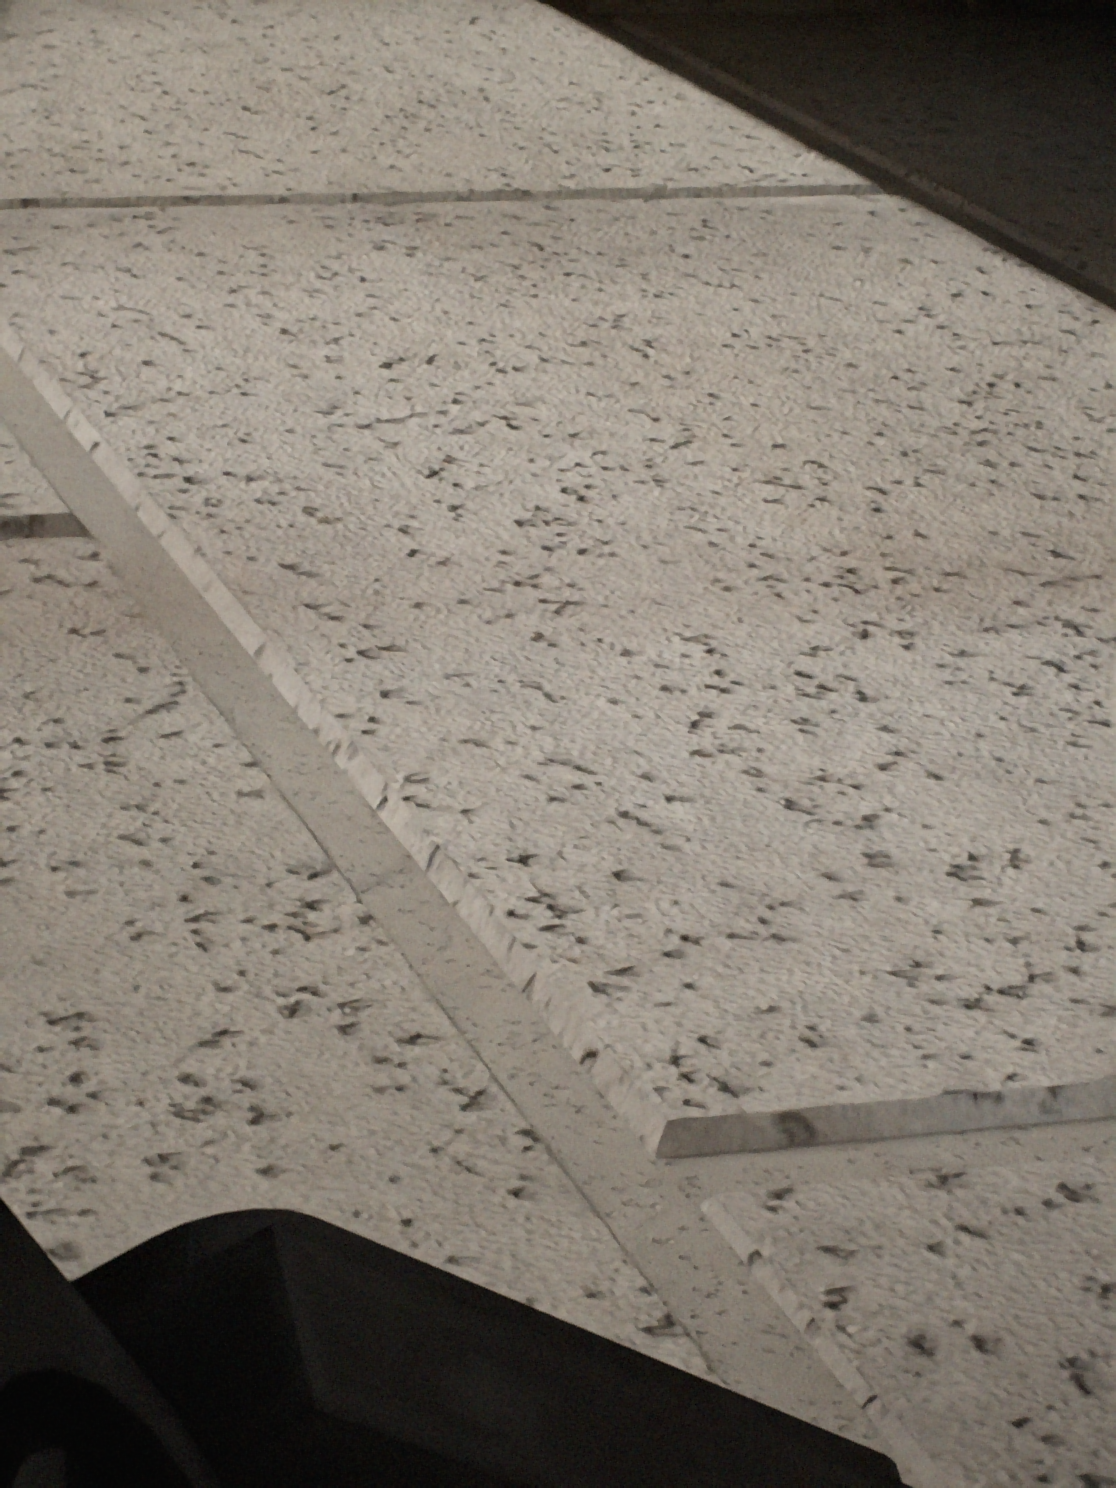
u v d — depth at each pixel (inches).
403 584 21.31
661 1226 14.64
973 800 18.67
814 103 34.97
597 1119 15.47
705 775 18.79
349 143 32.27
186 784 18.36
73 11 37.25
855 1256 14.38
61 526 22.17
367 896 17.48
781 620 21.08
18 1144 14.77
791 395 25.45
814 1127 15.38
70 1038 15.67
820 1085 15.58
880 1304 14.04
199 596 21.30
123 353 25.55
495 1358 4.28
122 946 16.56
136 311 26.60
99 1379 3.81
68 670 19.76
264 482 22.98
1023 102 35.55
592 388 25.35
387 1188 14.59
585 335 26.63
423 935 17.10
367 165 31.51
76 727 19.00
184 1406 4.00
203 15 37.41
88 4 37.64
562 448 23.99
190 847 17.63
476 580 21.45
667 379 25.66
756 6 39.63
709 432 24.51
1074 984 16.66
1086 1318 14.02
